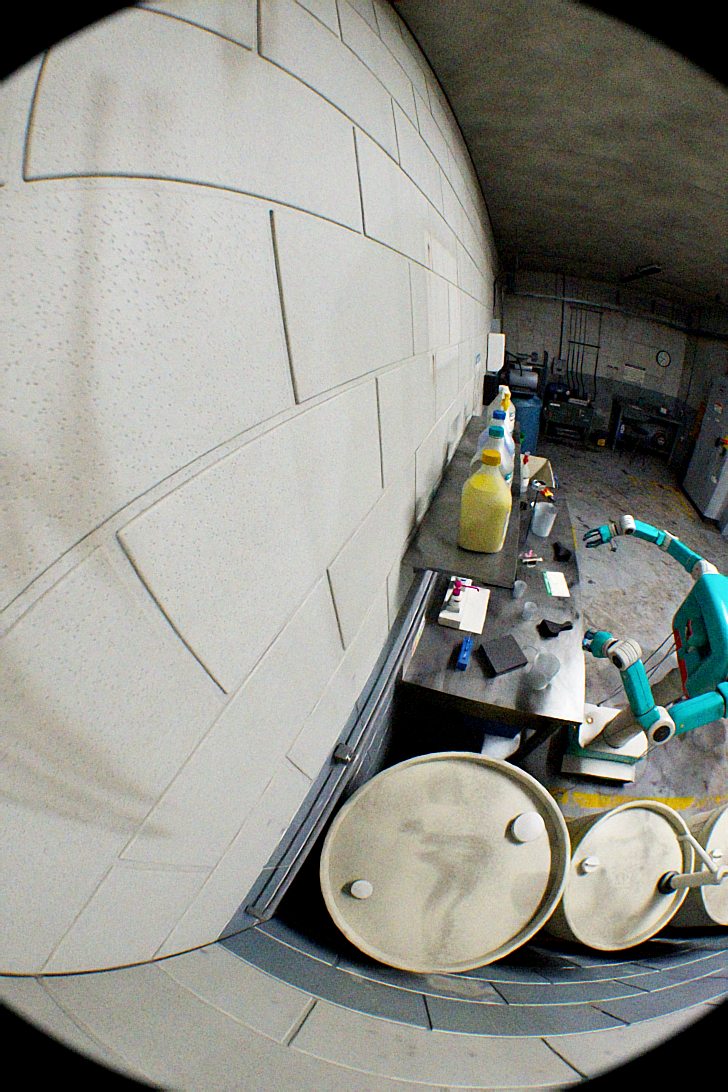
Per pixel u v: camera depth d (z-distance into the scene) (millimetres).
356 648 591
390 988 225
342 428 379
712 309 2132
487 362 2197
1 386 75
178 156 85
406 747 1572
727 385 2059
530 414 2792
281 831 427
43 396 97
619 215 1050
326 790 613
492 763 668
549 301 4065
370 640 664
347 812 623
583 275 3304
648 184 536
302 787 479
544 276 3816
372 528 541
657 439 4195
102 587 150
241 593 272
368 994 195
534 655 1032
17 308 66
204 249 144
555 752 1410
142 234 103
